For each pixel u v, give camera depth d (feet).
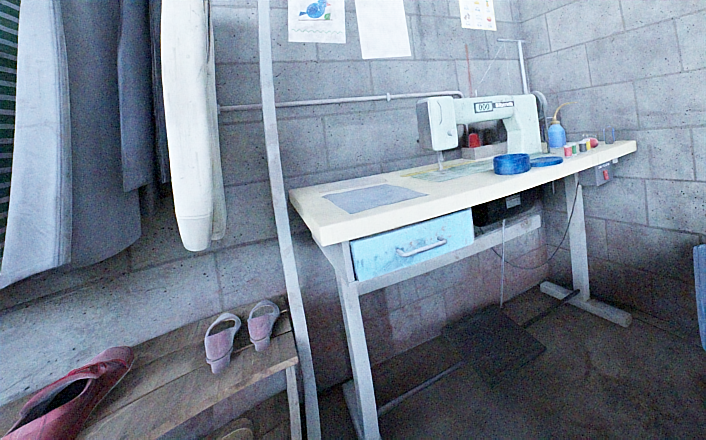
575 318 4.256
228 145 3.250
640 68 4.050
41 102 1.473
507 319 3.892
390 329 3.933
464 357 3.334
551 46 5.264
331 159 3.839
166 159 2.140
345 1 4.140
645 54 3.978
